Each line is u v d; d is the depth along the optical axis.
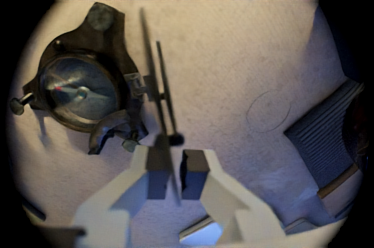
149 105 0.121
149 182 0.061
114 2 0.082
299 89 0.132
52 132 0.120
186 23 0.094
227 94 0.125
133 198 0.053
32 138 0.120
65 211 0.180
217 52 0.107
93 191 0.165
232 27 0.099
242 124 0.144
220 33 0.100
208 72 0.113
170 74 0.110
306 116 0.147
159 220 0.216
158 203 0.192
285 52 0.112
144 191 0.061
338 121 0.158
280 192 0.225
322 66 0.123
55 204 0.170
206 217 0.230
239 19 0.097
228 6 0.092
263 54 0.111
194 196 0.069
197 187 0.066
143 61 0.103
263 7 0.094
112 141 0.133
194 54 0.105
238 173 0.182
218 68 0.113
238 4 0.092
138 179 0.053
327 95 0.140
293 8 0.095
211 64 0.111
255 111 0.138
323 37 0.109
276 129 0.154
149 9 0.087
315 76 0.127
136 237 0.238
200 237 0.238
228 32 0.100
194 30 0.097
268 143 0.163
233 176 0.184
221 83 0.119
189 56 0.106
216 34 0.100
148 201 0.187
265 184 0.205
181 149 0.149
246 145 0.159
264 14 0.096
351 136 0.130
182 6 0.089
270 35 0.104
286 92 0.132
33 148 0.125
